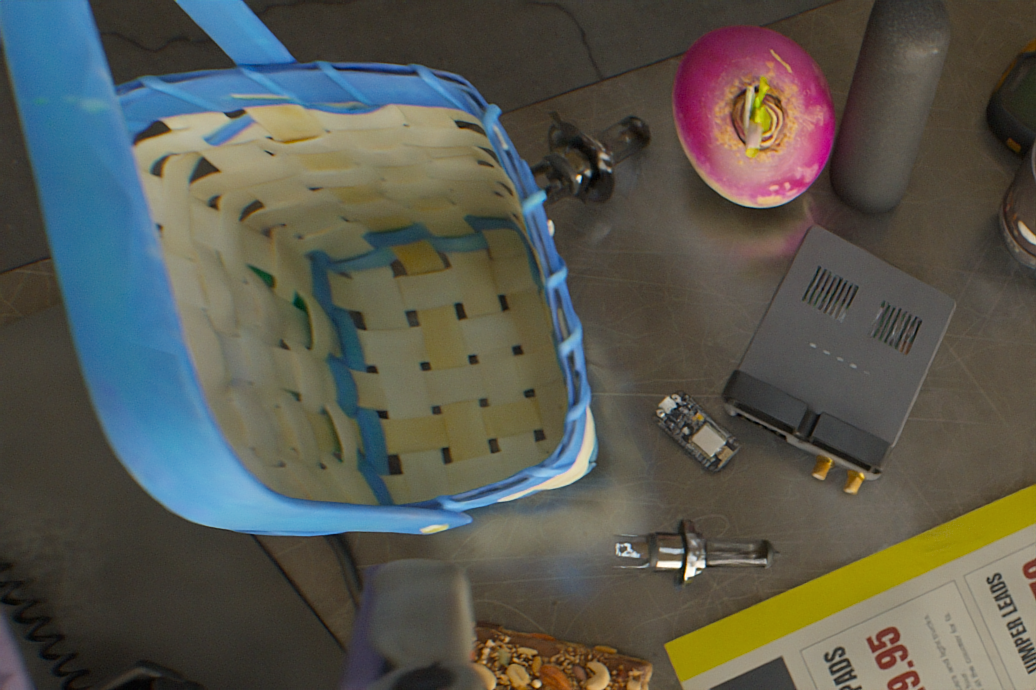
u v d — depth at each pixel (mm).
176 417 169
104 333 167
